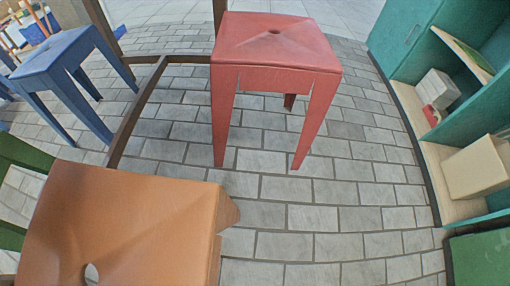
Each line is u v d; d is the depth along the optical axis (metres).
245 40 0.348
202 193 0.189
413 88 0.858
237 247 0.543
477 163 0.398
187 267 0.151
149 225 0.170
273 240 0.555
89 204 0.176
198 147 0.731
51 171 0.194
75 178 0.192
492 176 0.328
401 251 0.501
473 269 0.291
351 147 0.738
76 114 0.496
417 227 0.541
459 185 0.470
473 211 0.459
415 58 0.714
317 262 0.513
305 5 1.661
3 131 0.251
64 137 0.645
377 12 1.895
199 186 0.193
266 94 0.887
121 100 0.874
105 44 0.545
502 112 0.357
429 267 0.450
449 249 0.442
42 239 0.147
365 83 0.974
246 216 0.597
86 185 0.188
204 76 0.957
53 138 0.748
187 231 0.169
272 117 0.812
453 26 0.484
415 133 0.695
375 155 0.717
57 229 0.156
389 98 0.922
